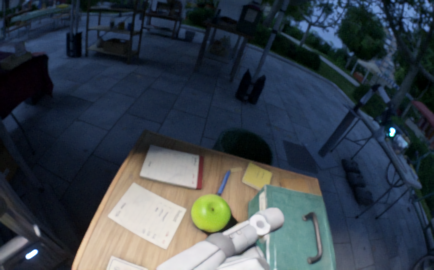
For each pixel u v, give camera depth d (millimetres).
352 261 971
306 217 322
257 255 97
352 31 17712
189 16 6408
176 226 345
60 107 1459
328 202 1474
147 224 330
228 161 531
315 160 1924
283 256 256
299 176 561
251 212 393
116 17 5858
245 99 2496
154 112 1809
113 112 1637
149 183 406
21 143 997
